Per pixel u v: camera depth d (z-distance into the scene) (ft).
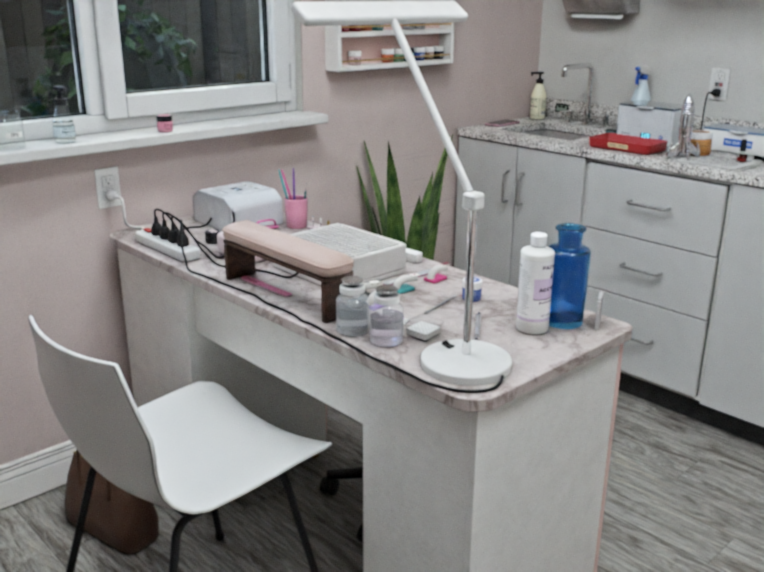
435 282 6.381
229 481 5.535
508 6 10.914
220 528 7.262
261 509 7.756
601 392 5.637
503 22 10.927
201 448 6.010
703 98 10.054
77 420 5.179
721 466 8.524
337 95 9.285
